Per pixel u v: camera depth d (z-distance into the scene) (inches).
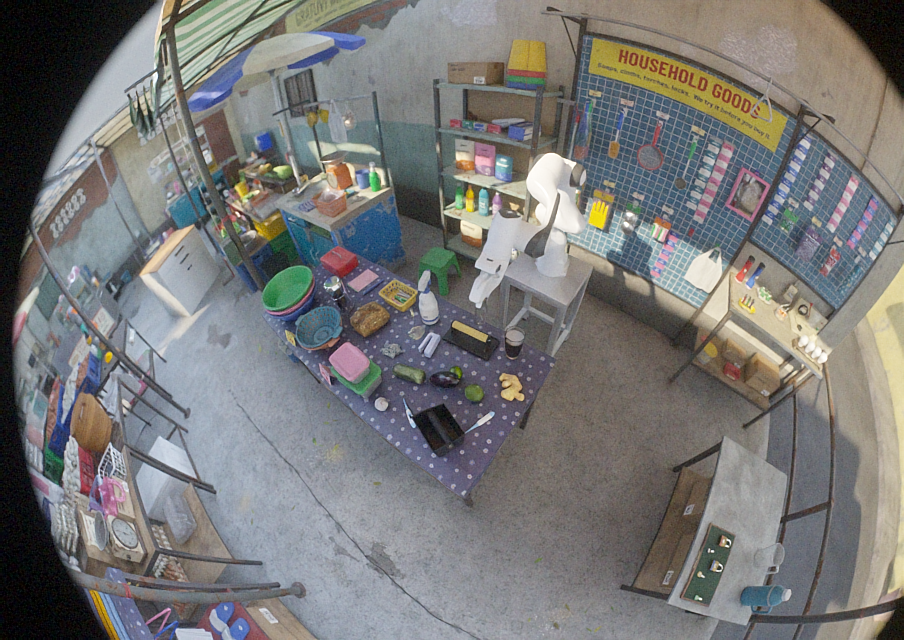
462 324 48.66
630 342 89.35
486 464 39.22
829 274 39.29
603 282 93.36
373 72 73.53
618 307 96.52
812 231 36.13
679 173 53.85
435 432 41.31
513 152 76.61
